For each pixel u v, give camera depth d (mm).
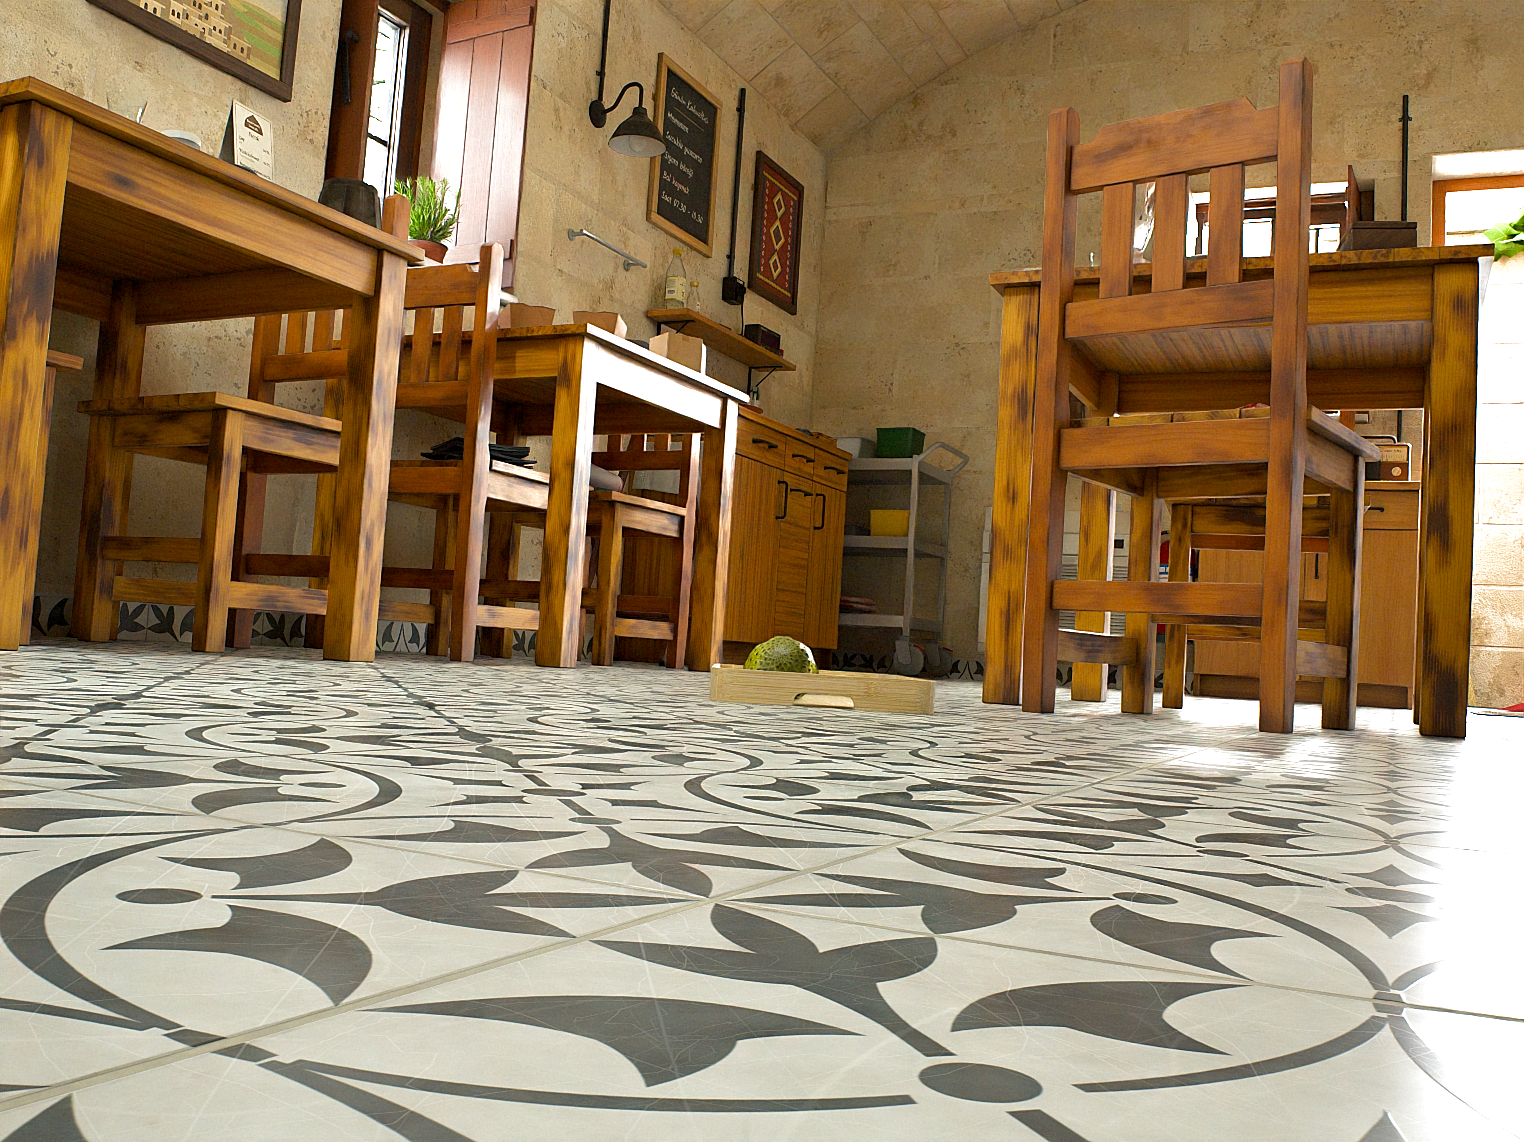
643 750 826
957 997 264
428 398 2960
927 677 5331
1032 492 1984
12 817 401
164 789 492
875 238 5925
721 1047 221
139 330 2679
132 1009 218
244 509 2745
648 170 4660
